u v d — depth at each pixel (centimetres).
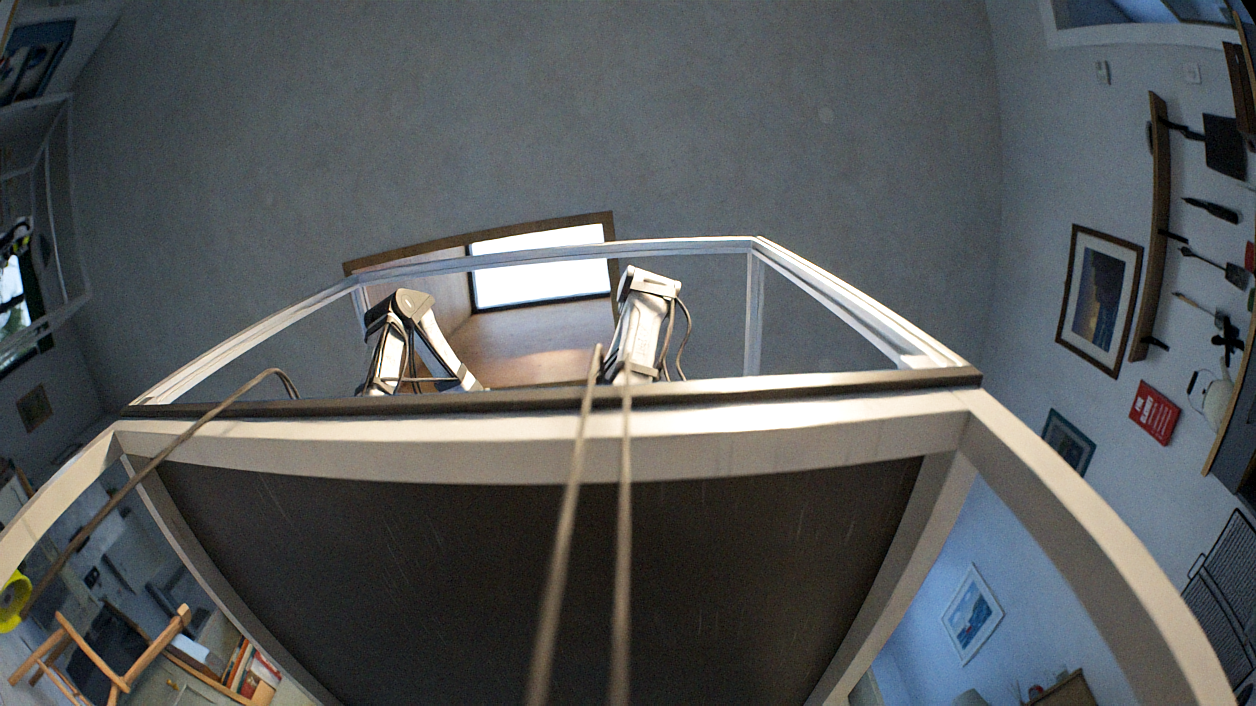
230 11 126.0
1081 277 125.8
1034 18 94.9
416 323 71.8
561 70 163.7
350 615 56.7
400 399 39.2
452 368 83.3
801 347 219.3
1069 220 126.5
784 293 207.0
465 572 48.4
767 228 193.4
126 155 155.0
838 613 51.8
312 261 202.4
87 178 153.4
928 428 32.6
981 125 157.5
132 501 293.6
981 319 206.5
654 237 197.5
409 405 38.1
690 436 33.2
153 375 240.1
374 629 57.9
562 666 58.4
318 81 158.2
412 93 166.1
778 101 166.4
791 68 158.6
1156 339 83.0
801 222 191.1
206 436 35.9
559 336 293.8
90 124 130.7
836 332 214.9
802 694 64.9
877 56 150.5
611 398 37.1
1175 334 71.6
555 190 188.7
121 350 229.9
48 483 22.7
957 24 133.2
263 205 186.4
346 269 203.5
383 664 64.4
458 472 35.5
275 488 44.5
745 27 151.3
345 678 71.7
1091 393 126.7
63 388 203.3
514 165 183.5
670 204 190.5
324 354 227.6
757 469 34.5
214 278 204.6
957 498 36.4
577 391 38.4
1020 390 182.6
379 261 202.0
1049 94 111.0
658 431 33.6
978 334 210.8
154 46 120.1
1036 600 151.4
